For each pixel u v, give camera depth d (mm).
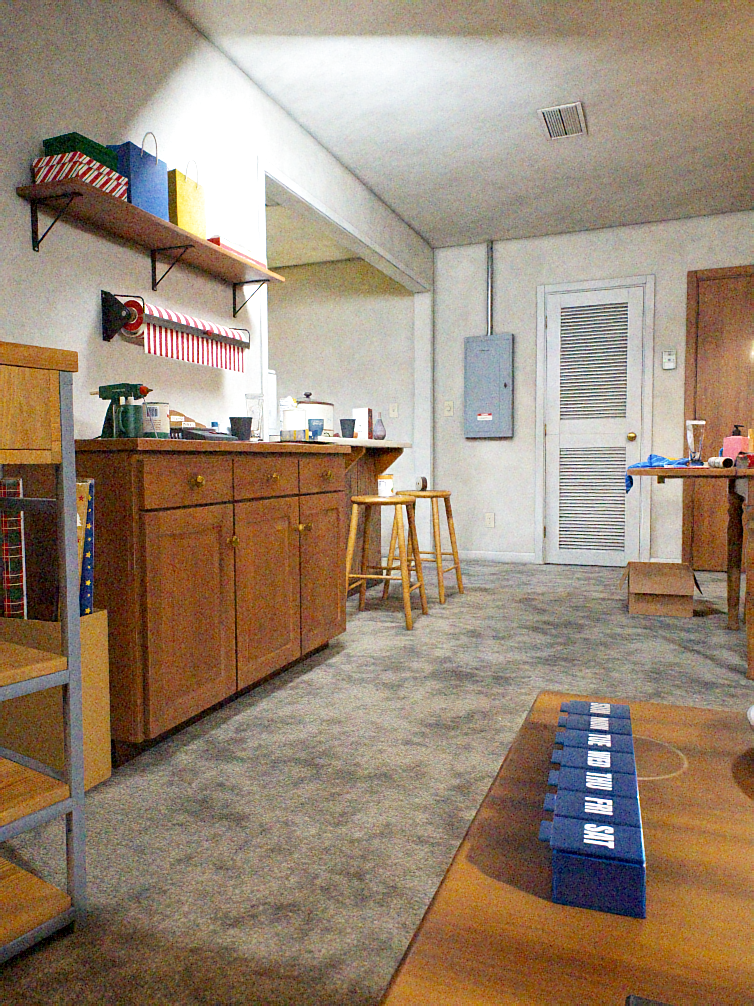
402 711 2312
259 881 1390
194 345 2581
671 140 3798
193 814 1653
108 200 2075
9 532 1776
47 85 2128
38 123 2098
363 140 3755
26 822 1169
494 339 5454
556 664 2829
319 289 6055
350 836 1550
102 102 2333
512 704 2373
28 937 1179
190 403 2781
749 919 289
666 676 2667
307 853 1485
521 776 417
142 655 1877
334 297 6010
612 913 292
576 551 5419
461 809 1666
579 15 2727
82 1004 1087
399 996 248
